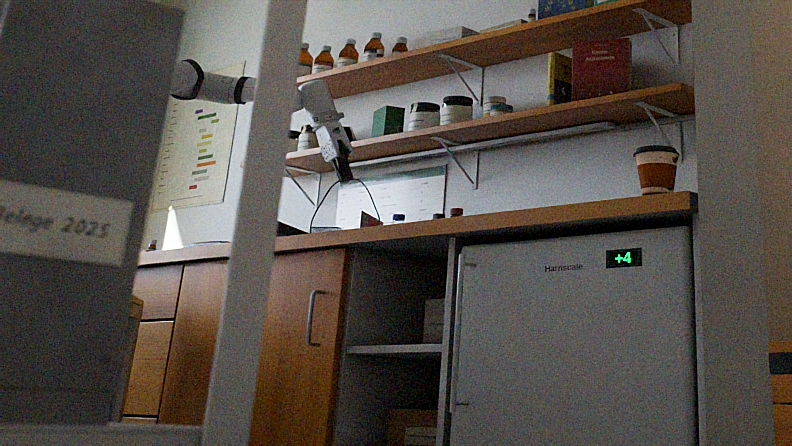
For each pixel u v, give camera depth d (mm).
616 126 2923
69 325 584
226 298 654
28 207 585
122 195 626
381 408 2468
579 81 2861
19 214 580
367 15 3757
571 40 3060
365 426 2422
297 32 749
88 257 601
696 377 1910
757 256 1843
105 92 636
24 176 588
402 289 2607
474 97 3265
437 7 3547
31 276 576
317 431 2370
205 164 4017
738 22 2040
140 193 634
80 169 612
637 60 2961
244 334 656
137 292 2971
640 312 2007
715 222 1916
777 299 1821
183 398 2688
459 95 3336
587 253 2128
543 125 2942
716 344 1831
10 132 589
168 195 4091
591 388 2012
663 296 1990
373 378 2473
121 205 623
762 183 1896
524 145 3100
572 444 1994
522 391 2104
